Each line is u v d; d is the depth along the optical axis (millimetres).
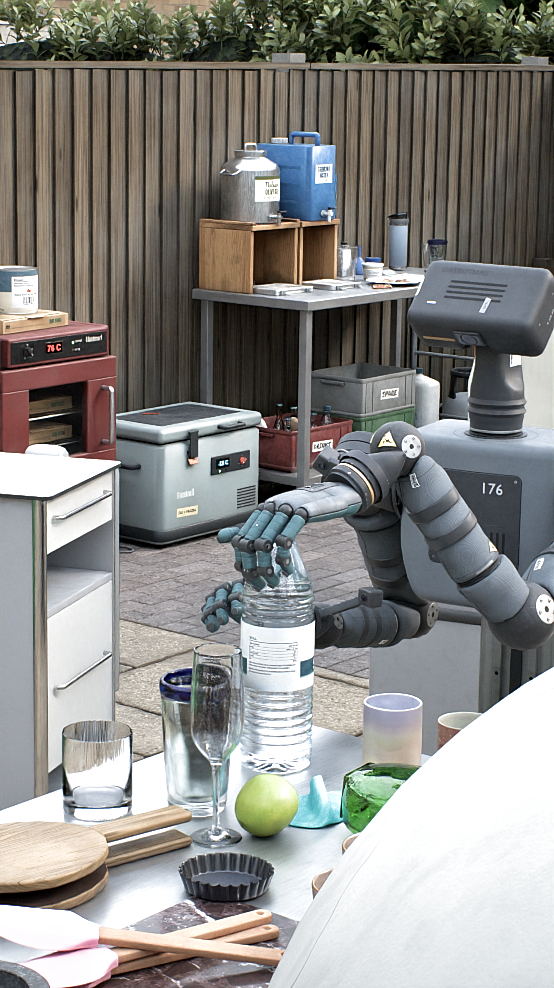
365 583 7580
